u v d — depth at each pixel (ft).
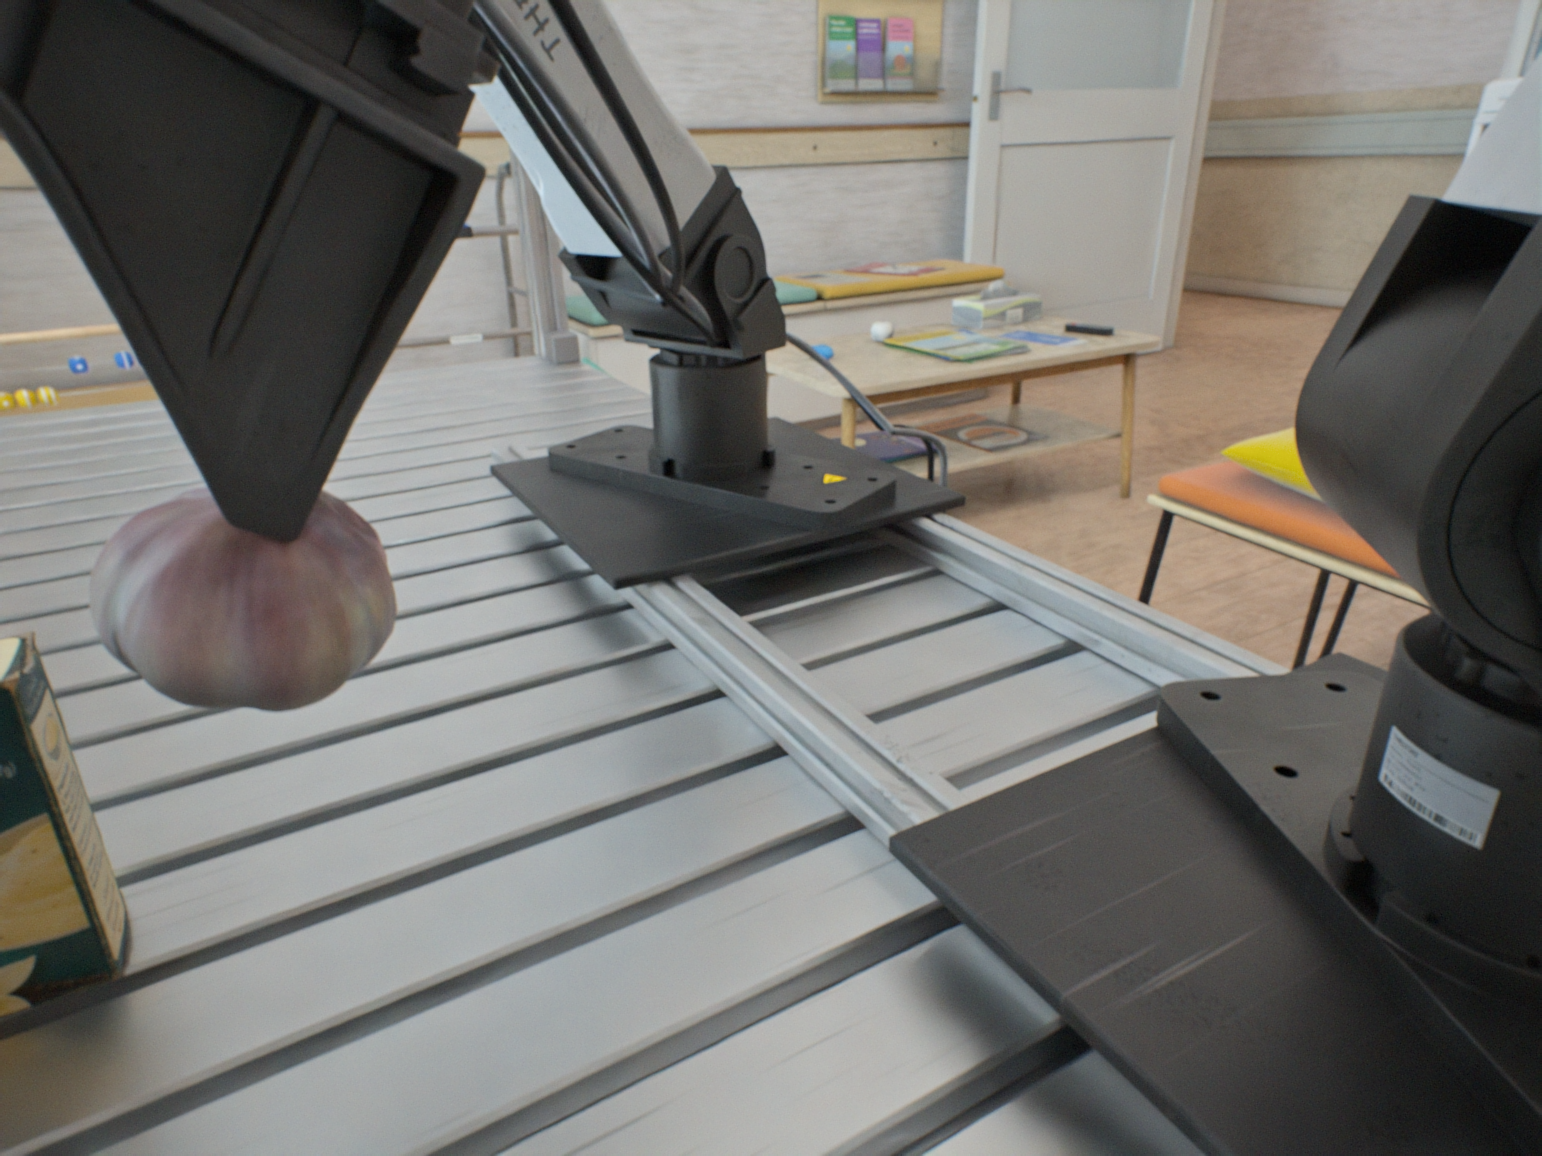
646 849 0.992
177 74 0.505
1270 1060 0.658
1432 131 15.142
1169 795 0.915
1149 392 12.048
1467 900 0.667
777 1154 0.696
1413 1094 0.636
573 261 1.526
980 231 11.916
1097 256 13.027
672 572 1.438
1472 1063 0.635
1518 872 0.639
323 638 0.621
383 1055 0.780
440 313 9.768
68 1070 0.780
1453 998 0.662
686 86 10.238
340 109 0.496
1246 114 17.583
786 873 0.955
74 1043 0.803
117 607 0.610
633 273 1.518
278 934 0.929
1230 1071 0.651
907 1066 0.757
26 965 0.818
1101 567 7.287
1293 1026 0.682
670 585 1.445
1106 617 1.306
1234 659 1.195
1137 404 11.544
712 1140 0.706
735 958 0.859
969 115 12.083
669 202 0.991
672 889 0.950
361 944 0.887
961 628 1.418
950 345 7.783
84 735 1.219
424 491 2.038
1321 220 16.857
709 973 0.844
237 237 0.544
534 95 1.151
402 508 1.945
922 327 8.801
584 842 1.005
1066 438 8.391
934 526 1.606
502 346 10.177
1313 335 14.913
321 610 0.621
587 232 1.454
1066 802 0.908
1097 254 13.015
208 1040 0.799
